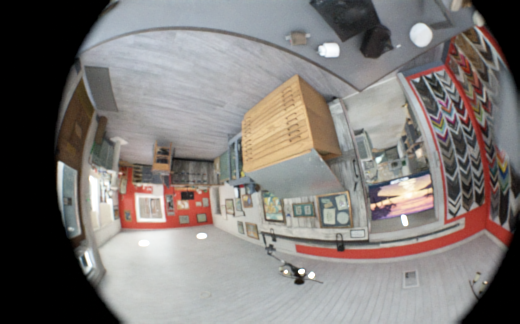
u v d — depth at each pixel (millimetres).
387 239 1366
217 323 511
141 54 510
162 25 144
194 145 2964
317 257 2032
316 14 263
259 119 1837
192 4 139
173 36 582
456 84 736
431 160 1151
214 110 1895
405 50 342
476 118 509
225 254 2439
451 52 490
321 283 1305
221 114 2050
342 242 1749
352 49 400
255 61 1222
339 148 1871
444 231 802
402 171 6629
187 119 1893
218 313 674
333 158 2033
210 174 4301
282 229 2558
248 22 267
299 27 311
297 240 2325
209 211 5578
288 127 1405
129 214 2438
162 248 1988
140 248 1466
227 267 1853
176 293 744
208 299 876
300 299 1035
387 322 325
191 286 1035
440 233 841
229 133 2780
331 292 1068
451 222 762
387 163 7490
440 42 199
